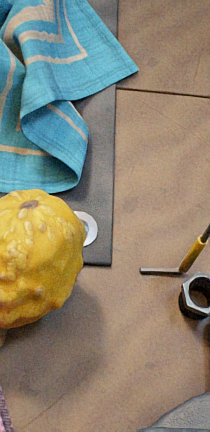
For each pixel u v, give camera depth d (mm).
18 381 432
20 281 391
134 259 469
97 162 486
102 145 491
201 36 538
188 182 493
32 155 477
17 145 473
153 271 464
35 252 389
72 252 401
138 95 513
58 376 436
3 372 433
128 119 505
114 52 518
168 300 461
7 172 471
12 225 392
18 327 444
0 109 464
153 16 539
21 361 437
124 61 516
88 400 433
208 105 517
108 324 451
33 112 463
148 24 536
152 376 443
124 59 517
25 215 394
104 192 479
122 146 497
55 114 469
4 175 470
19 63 457
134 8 540
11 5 486
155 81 519
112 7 533
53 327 446
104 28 524
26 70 448
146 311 457
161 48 530
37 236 391
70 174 475
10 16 470
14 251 386
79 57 510
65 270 401
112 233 470
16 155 473
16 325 425
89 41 518
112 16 530
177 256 473
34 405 428
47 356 440
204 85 523
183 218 483
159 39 533
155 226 479
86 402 432
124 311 455
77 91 495
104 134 494
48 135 464
